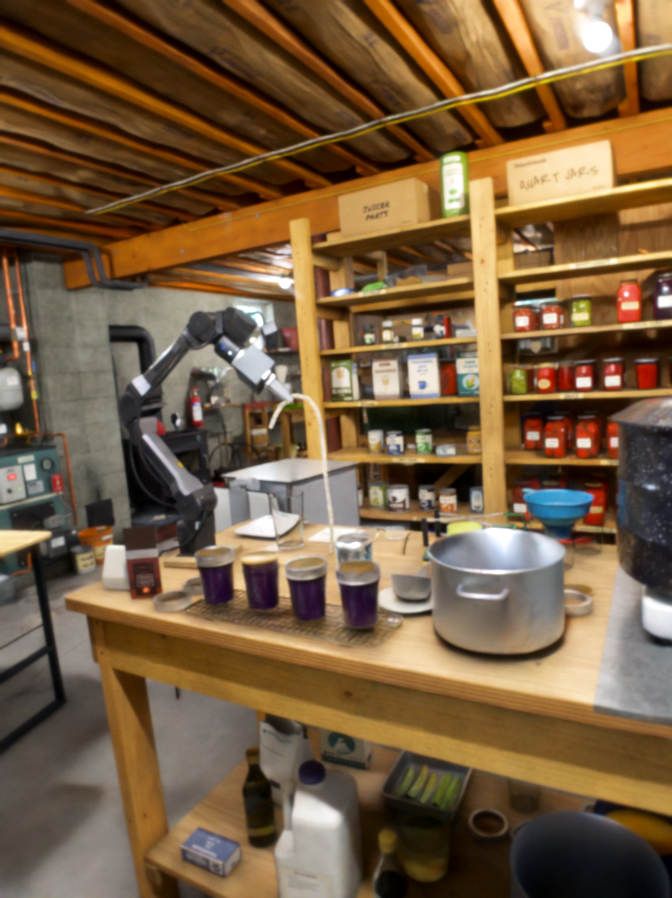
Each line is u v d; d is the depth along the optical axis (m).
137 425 1.349
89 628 1.218
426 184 2.566
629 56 1.844
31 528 3.812
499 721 0.792
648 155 2.333
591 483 2.358
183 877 1.213
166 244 3.666
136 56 1.731
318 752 1.609
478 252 2.343
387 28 1.676
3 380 3.711
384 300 2.887
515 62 1.947
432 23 1.637
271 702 0.994
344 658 0.867
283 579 1.216
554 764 0.762
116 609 1.115
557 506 1.087
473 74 1.997
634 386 2.605
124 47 1.668
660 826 1.173
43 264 4.037
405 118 2.253
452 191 2.420
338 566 0.930
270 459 6.775
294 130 2.380
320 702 0.941
